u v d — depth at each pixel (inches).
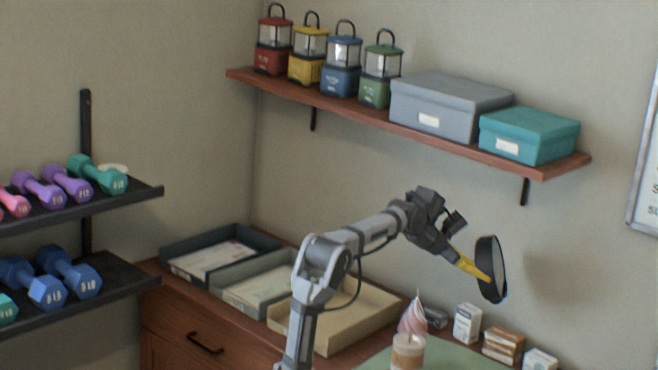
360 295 98.21
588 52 80.13
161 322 101.16
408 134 84.55
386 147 97.82
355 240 69.57
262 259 101.52
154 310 101.60
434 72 89.10
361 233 70.21
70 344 99.09
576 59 81.03
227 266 98.99
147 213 101.76
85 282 86.16
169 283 98.28
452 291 95.81
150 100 97.39
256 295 96.67
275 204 111.51
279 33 98.59
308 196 107.37
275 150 109.54
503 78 86.42
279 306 91.90
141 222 101.50
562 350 88.21
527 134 76.75
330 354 87.25
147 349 104.18
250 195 113.46
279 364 70.13
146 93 96.71
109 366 104.30
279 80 97.20
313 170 105.93
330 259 66.97
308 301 67.10
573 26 80.57
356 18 96.95
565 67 81.90
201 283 97.55
